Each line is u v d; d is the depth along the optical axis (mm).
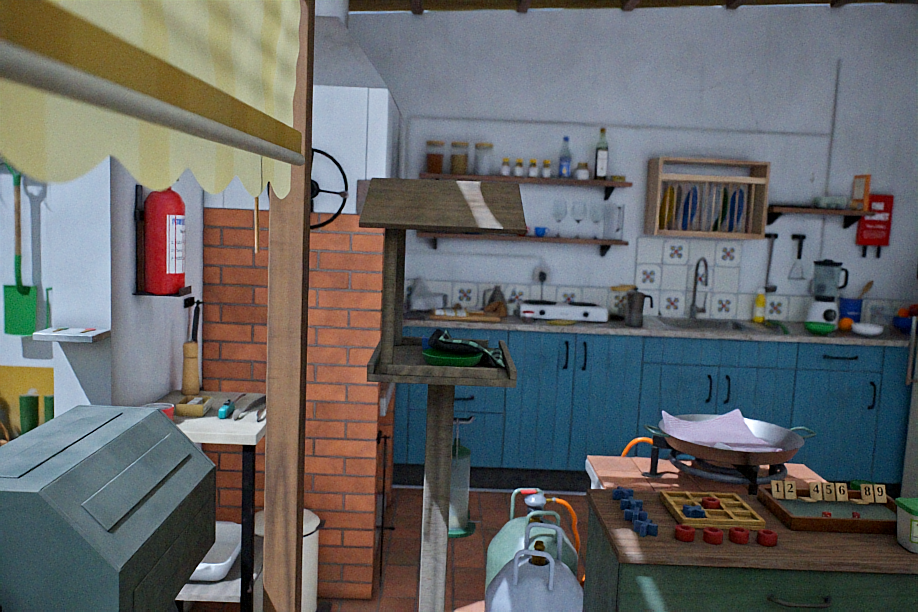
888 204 4645
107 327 2142
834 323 4412
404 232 1947
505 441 4238
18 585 1385
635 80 4596
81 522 1401
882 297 4750
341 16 3290
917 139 4645
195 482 1821
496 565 2628
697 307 4669
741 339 4143
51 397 4434
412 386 4200
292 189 1816
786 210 4466
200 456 1932
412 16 4547
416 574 3312
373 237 2916
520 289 4721
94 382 2159
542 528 2657
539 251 4705
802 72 4597
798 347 4192
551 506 4153
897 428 4244
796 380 4210
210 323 2951
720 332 4159
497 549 2652
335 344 2960
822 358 4198
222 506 3034
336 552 3053
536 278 4690
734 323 4621
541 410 4220
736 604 1811
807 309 4747
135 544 1478
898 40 4580
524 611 2270
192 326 2767
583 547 3654
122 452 1669
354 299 2942
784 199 4680
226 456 3007
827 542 1887
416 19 4549
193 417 2331
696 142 4639
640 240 4692
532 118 4617
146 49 898
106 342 2146
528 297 4727
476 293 4723
